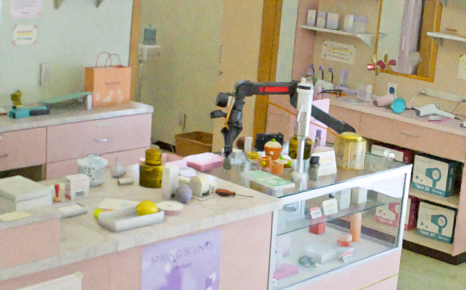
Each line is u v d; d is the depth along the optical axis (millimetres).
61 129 4098
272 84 3630
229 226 2965
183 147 6714
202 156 3480
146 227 2645
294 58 6084
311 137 3911
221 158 3483
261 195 3133
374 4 5891
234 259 3023
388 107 5560
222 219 2868
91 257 2424
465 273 5250
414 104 5820
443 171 5368
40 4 4261
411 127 5338
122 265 2586
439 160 5399
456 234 5259
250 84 3593
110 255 2536
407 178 3861
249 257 3089
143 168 3036
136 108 4489
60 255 2324
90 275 2483
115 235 2538
